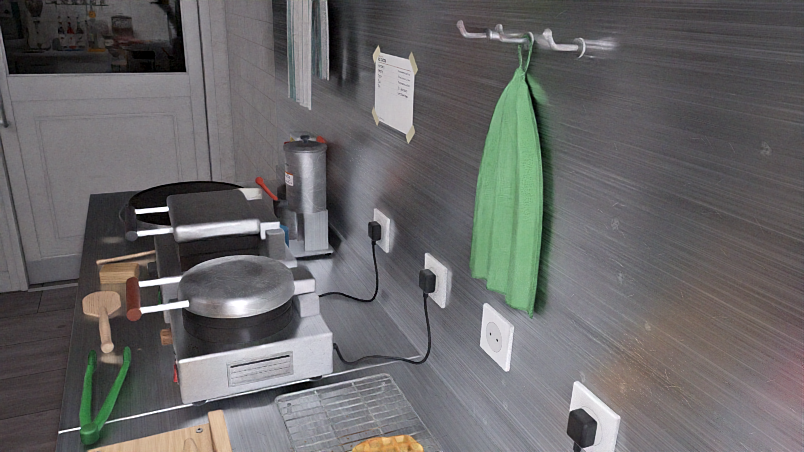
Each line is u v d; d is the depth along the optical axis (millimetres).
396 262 1410
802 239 530
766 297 567
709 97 600
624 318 742
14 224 3314
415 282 1321
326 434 1063
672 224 659
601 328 783
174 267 1372
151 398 1140
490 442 1058
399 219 1365
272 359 1135
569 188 810
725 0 573
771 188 551
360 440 1013
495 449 1042
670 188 656
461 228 1101
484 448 1043
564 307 849
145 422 1077
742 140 572
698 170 621
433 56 1127
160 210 1470
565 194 819
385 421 1100
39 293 3422
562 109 806
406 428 1044
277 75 2323
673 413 687
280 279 1170
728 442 624
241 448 1023
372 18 1381
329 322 1425
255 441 1040
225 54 3445
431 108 1158
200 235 1334
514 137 894
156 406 1119
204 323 1111
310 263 1733
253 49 2743
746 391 598
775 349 565
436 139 1153
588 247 788
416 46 1189
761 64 547
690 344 654
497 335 1006
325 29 1629
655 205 678
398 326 1409
